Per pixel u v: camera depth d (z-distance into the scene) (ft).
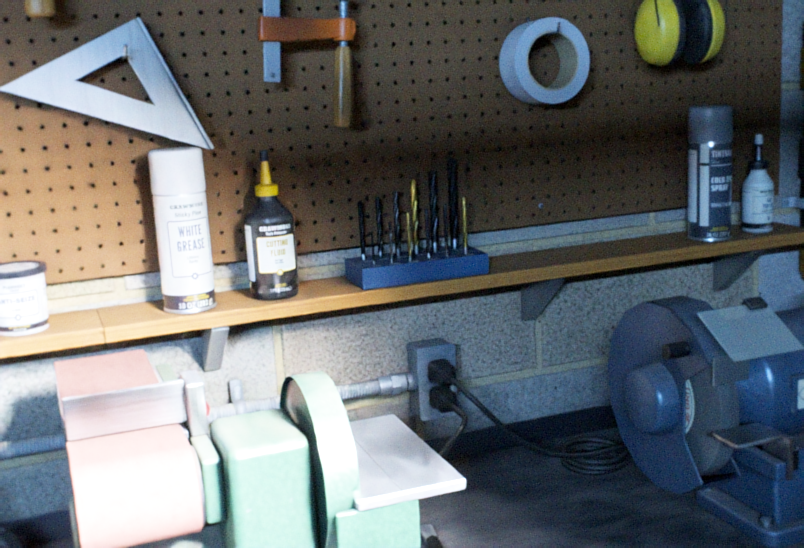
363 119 4.632
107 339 4.101
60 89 4.055
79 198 4.248
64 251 4.264
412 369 4.954
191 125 4.253
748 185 5.271
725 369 3.782
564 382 5.368
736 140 5.391
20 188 4.159
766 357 4.027
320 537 3.128
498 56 4.817
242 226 4.517
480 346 5.148
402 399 5.057
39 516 4.449
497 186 4.934
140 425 3.165
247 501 2.966
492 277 4.680
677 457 4.027
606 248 5.117
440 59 4.715
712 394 3.854
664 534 4.278
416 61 4.675
